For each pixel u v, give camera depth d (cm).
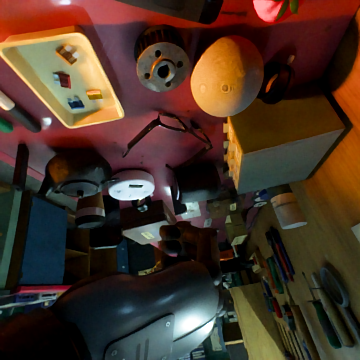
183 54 28.7
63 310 11.7
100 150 47.0
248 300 160.2
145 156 51.7
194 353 550.0
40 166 48.5
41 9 25.6
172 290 14.1
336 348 63.0
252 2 28.4
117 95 35.9
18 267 186.9
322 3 30.5
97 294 12.3
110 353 12.0
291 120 38.5
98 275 13.3
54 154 45.8
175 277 14.7
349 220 43.8
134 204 66.5
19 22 26.4
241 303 160.2
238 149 39.8
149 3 19.5
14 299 180.5
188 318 14.7
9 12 25.6
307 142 38.0
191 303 14.6
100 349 11.8
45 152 44.9
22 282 184.4
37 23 26.6
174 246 22.9
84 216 51.5
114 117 36.7
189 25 29.0
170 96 37.8
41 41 25.8
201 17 21.1
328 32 34.0
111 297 12.4
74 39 28.0
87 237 292.3
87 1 25.5
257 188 52.4
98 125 40.8
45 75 31.2
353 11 32.3
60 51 28.6
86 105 36.3
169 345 14.3
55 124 39.1
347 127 38.1
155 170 58.0
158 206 74.3
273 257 102.9
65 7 25.7
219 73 28.2
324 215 51.7
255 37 32.1
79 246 289.4
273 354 147.5
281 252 90.7
